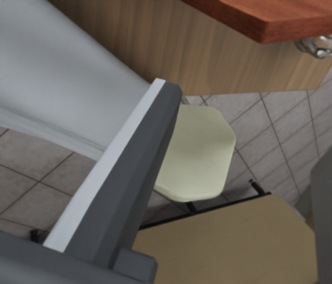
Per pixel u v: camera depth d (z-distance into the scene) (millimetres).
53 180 1368
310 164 2530
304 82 487
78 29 232
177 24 318
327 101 1959
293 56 433
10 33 199
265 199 1999
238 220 1793
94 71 261
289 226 1830
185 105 641
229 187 2168
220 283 1428
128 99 315
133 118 61
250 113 1681
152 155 55
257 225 1788
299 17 122
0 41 200
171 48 334
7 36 200
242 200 2011
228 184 2130
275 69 435
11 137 1127
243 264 1541
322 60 469
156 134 59
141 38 311
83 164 1383
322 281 66
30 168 1264
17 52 212
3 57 209
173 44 332
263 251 1634
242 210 1871
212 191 467
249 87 436
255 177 2243
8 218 1404
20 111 243
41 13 201
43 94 245
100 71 264
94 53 248
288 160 2294
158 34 316
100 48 254
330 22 130
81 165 1381
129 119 61
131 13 289
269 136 1936
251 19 123
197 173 486
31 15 197
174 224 1677
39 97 244
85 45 238
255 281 1472
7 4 185
